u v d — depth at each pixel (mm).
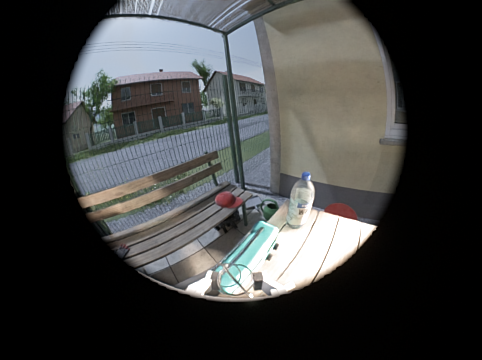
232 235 898
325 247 205
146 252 352
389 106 385
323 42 678
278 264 209
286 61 1004
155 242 456
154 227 588
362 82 538
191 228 649
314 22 650
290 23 818
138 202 630
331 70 718
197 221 714
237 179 1860
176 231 594
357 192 646
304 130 1044
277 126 1269
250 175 2057
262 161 2551
